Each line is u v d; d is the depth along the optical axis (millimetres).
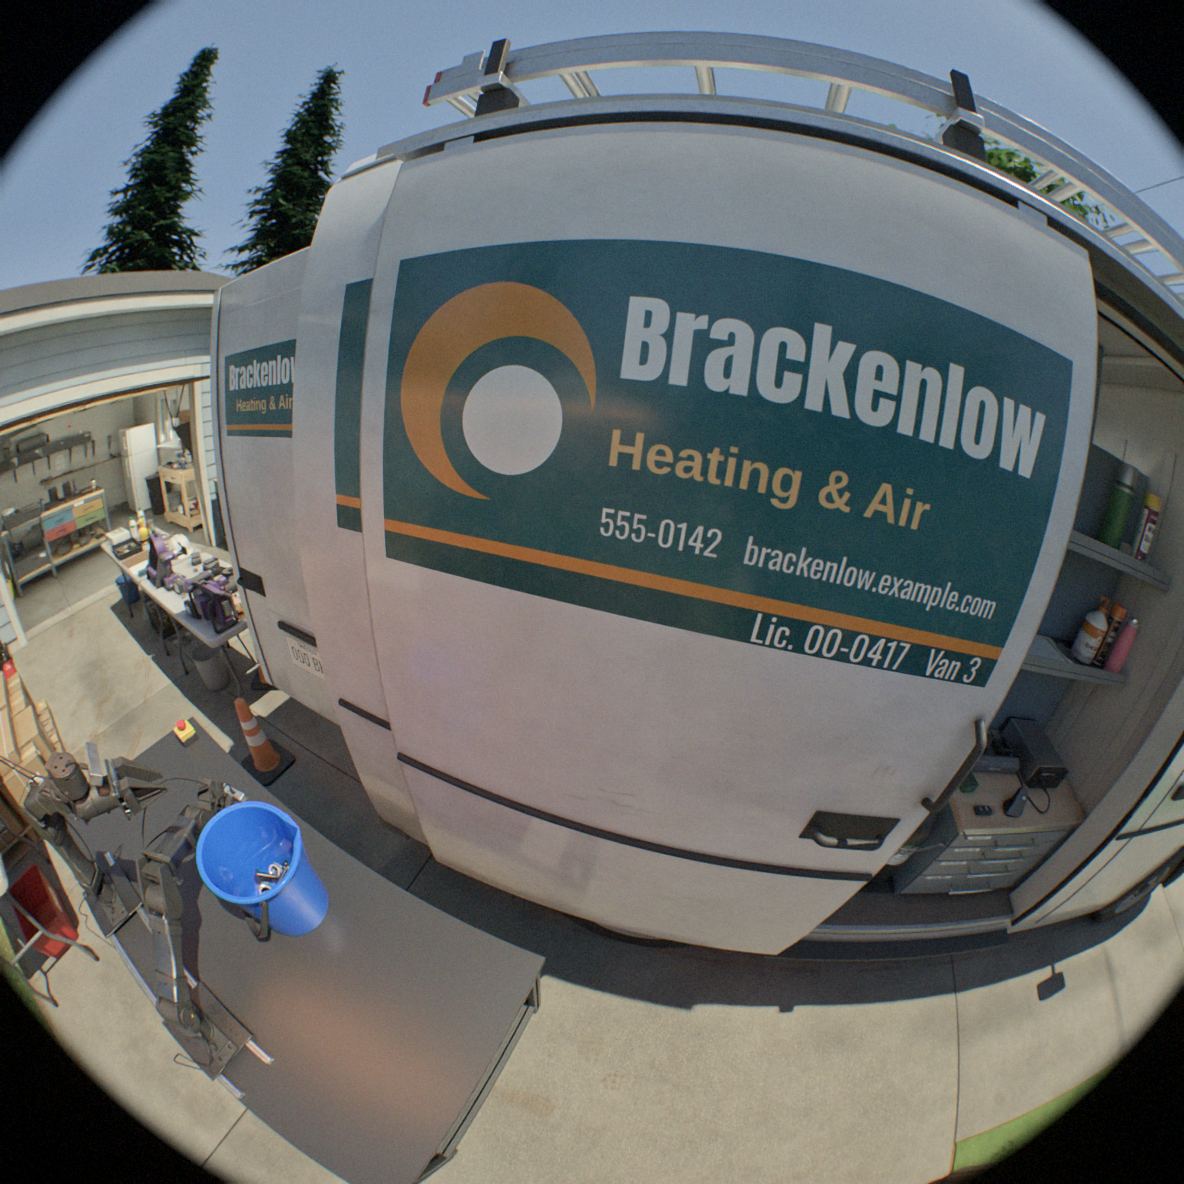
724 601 584
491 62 491
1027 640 451
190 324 2918
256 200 8882
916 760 568
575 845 878
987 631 473
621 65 483
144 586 1828
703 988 1104
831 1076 632
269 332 970
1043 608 429
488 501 639
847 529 504
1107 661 763
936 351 395
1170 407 483
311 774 1822
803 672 583
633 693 676
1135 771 490
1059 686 1027
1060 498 379
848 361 440
